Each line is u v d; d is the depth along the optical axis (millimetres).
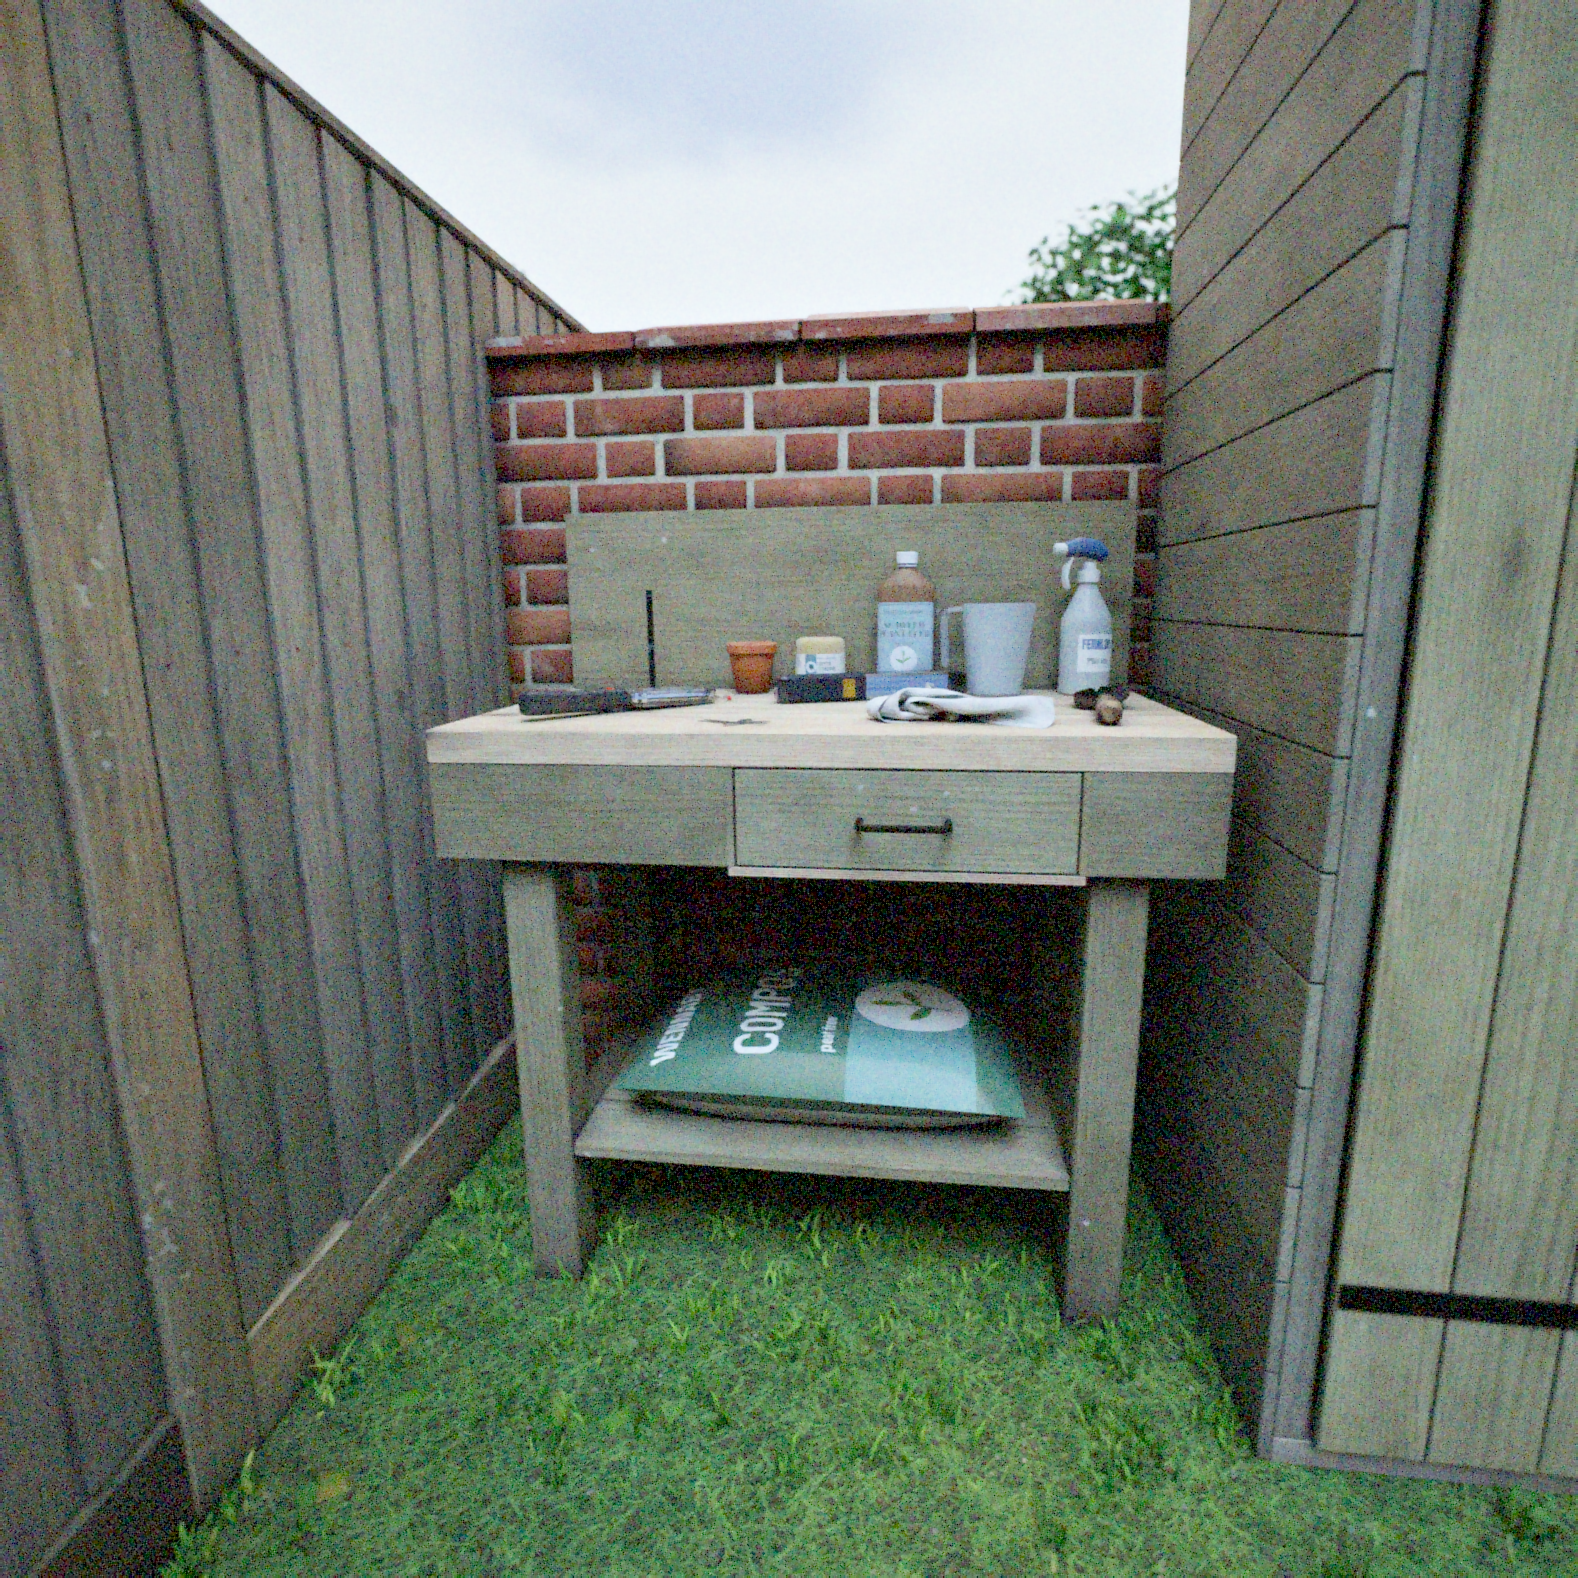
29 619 790
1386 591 844
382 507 1312
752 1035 1345
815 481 1598
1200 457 1314
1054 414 1524
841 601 1593
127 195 877
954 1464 1043
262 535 1065
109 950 860
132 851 885
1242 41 1147
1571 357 774
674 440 1618
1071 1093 1207
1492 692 834
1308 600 941
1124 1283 1302
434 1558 948
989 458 1553
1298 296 973
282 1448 1077
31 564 783
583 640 1671
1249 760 1099
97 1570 859
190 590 962
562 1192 1306
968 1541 958
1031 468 1550
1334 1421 1002
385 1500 1010
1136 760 1052
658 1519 985
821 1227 1445
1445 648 832
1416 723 849
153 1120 914
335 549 1201
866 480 1586
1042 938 1586
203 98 973
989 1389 1142
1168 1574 923
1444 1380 974
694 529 1604
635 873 1667
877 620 1527
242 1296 1043
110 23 857
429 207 1414
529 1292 1314
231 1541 969
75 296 816
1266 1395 1025
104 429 847
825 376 1562
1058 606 1545
